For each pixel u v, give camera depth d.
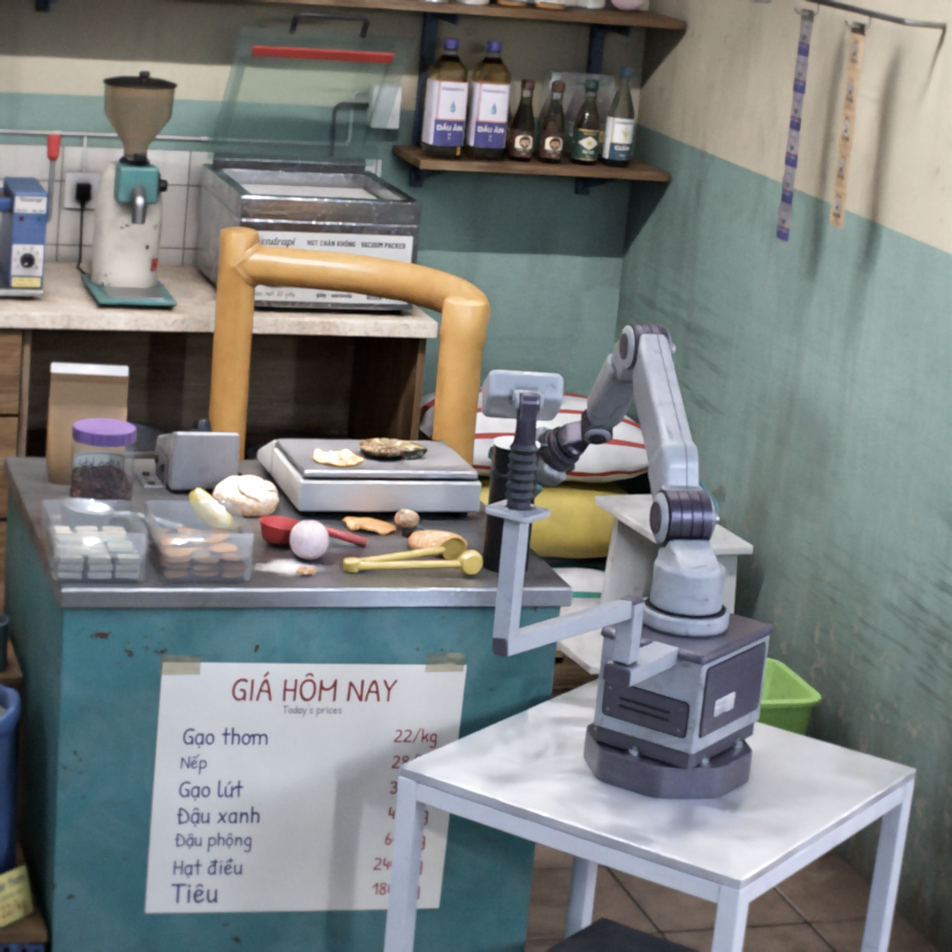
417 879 3.465
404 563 3.714
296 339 5.966
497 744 3.532
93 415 3.995
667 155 5.914
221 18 5.722
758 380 5.403
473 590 3.689
